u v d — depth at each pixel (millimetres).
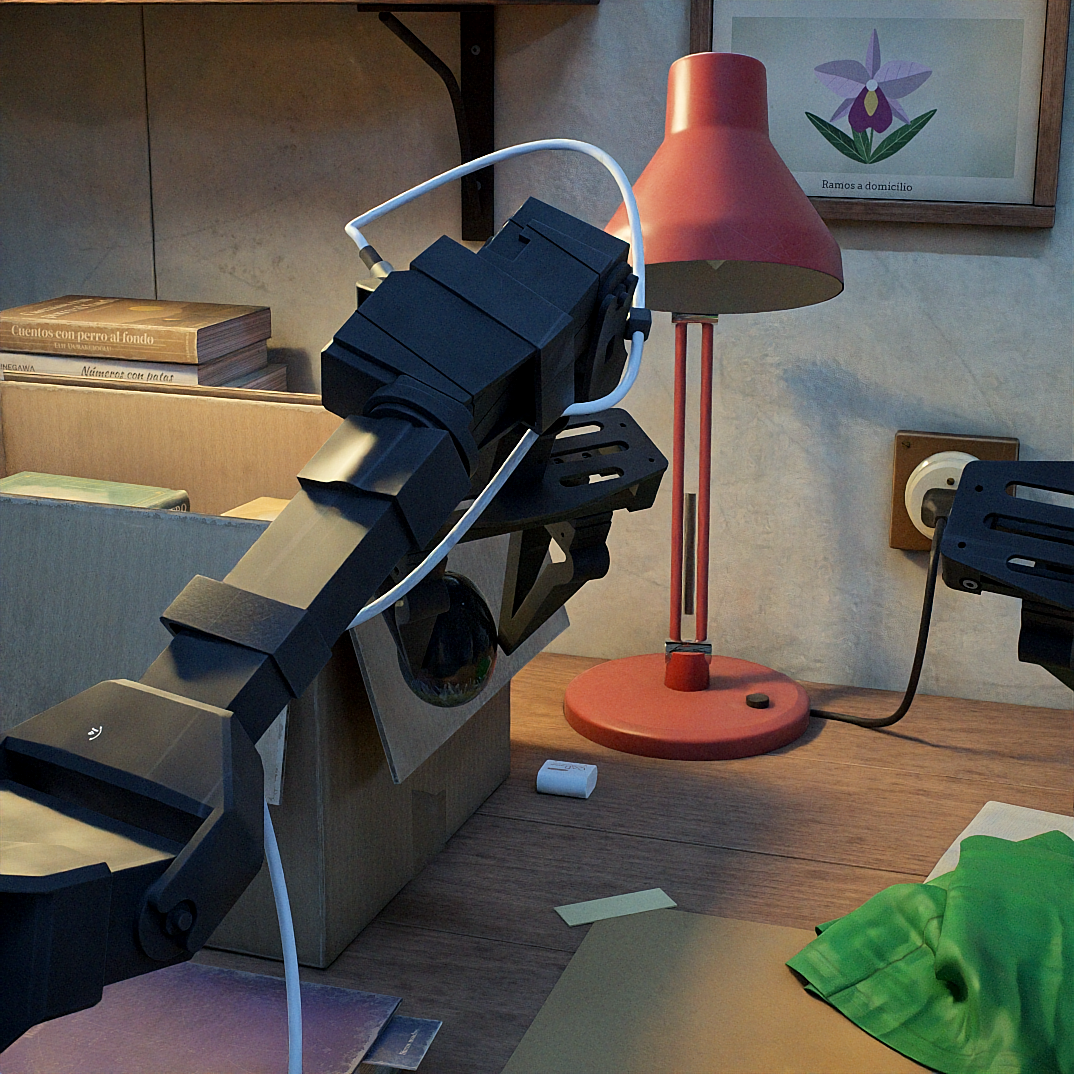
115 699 583
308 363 1468
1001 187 1259
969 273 1291
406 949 998
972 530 663
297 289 1454
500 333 667
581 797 1189
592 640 1453
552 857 1108
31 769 590
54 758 574
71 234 1505
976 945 926
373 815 1012
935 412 1323
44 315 1376
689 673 1310
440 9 1243
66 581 947
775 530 1383
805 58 1277
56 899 489
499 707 1188
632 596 1433
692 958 987
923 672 1376
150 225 1481
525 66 1351
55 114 1481
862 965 960
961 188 1267
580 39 1334
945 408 1321
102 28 1449
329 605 605
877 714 1335
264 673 584
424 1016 931
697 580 1317
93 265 1506
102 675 940
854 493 1357
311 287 1450
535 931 1019
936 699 1364
